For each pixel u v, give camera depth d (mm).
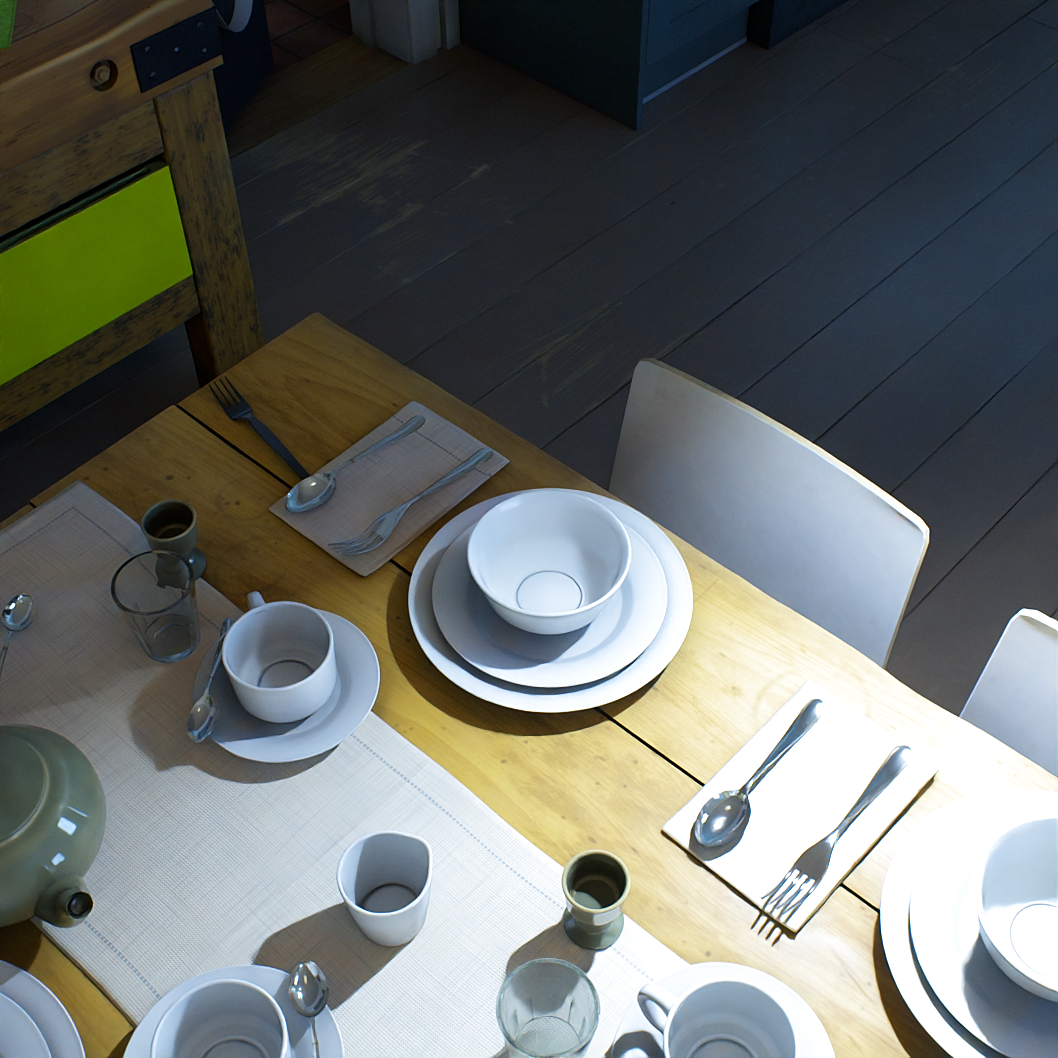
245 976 1029
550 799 1148
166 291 2257
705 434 1380
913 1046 1010
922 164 3026
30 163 1941
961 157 3043
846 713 1190
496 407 2537
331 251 2841
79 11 1945
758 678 1224
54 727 1197
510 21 3203
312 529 1336
